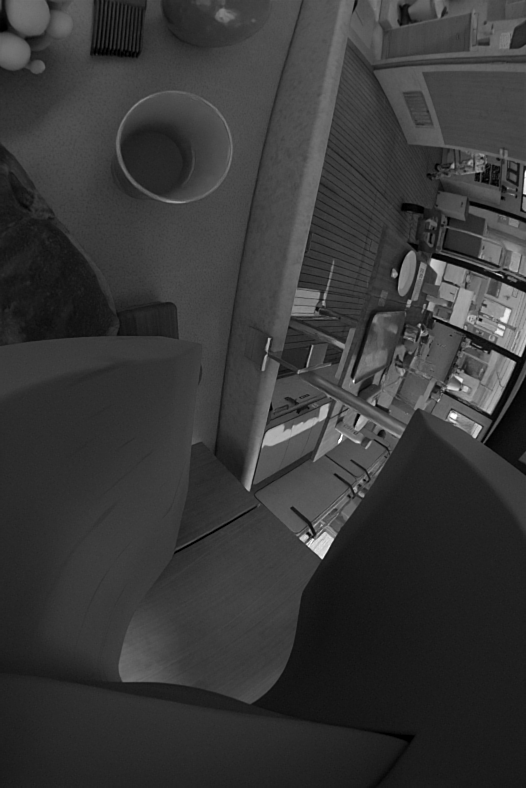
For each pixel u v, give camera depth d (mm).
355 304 2279
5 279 58
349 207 1612
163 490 52
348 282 2035
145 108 81
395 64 836
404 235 2424
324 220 1512
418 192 2263
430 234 2751
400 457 52
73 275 83
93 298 94
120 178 108
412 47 694
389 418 182
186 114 102
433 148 2107
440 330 3578
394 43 754
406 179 1971
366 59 886
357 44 763
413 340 1157
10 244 56
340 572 50
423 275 1075
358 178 1524
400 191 1988
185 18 50
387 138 1498
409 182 2035
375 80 1058
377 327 951
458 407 3547
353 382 974
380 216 1936
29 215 60
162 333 184
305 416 1493
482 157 1550
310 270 1649
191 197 124
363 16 579
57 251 74
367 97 1131
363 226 1831
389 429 180
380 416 185
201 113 101
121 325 159
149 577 58
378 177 1667
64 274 79
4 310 62
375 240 2046
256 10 51
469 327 5207
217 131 113
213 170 131
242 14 52
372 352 1025
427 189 2405
